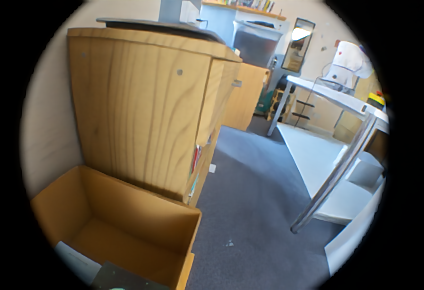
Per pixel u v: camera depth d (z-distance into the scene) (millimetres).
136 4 384
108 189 333
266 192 1248
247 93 2044
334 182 736
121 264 333
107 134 312
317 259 806
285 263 775
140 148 307
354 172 1142
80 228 371
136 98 261
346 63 892
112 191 333
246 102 2097
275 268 746
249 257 783
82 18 258
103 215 395
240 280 677
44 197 253
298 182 1442
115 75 251
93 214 409
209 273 686
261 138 2158
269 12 2261
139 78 244
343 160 706
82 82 272
